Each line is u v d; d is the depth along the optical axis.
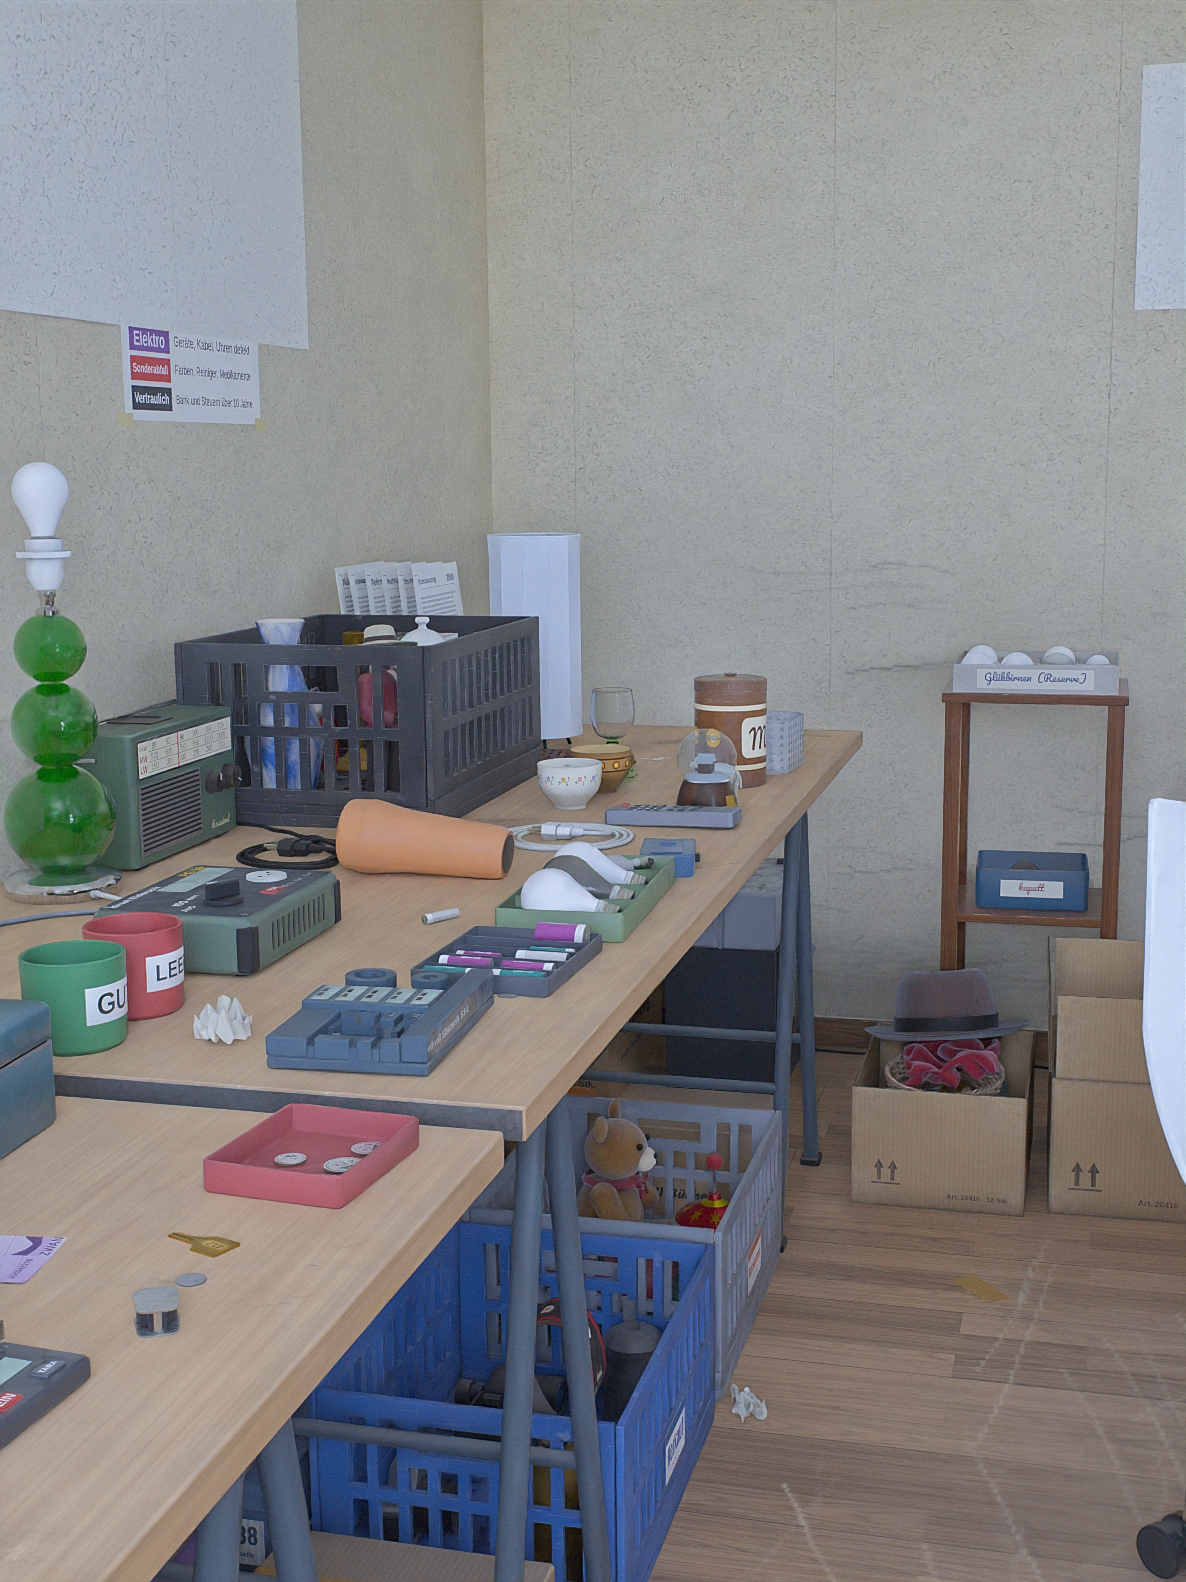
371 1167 1.239
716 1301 2.483
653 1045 3.960
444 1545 2.153
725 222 3.800
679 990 3.623
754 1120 2.926
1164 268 3.606
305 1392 1.013
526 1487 1.638
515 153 3.882
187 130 2.644
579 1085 3.621
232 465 2.820
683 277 3.839
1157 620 3.719
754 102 3.747
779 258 3.785
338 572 3.003
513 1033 1.571
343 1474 2.063
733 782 2.641
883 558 3.832
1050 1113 3.096
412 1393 2.370
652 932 1.902
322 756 2.570
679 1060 3.647
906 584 3.829
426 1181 1.250
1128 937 3.835
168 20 2.581
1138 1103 3.053
